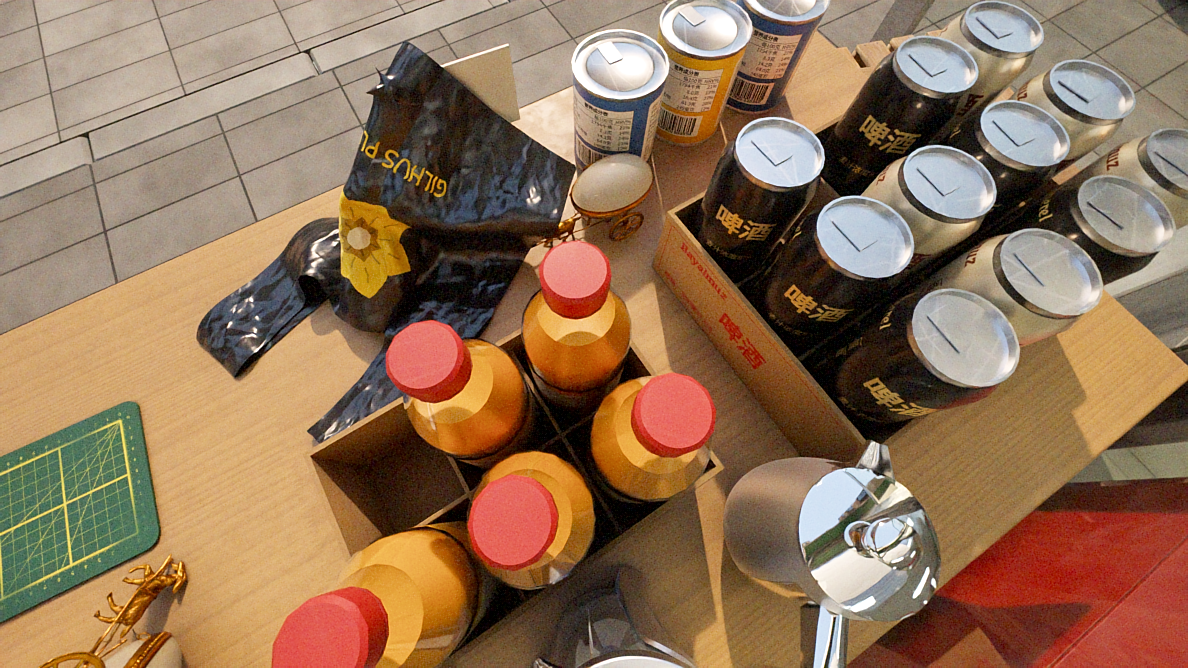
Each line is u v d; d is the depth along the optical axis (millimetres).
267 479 373
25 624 335
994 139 293
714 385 404
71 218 1341
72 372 406
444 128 349
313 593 343
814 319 298
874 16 1677
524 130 511
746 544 278
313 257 412
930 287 302
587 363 243
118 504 363
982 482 374
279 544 356
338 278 420
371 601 164
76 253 1297
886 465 252
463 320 413
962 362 237
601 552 274
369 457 360
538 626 336
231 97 1519
